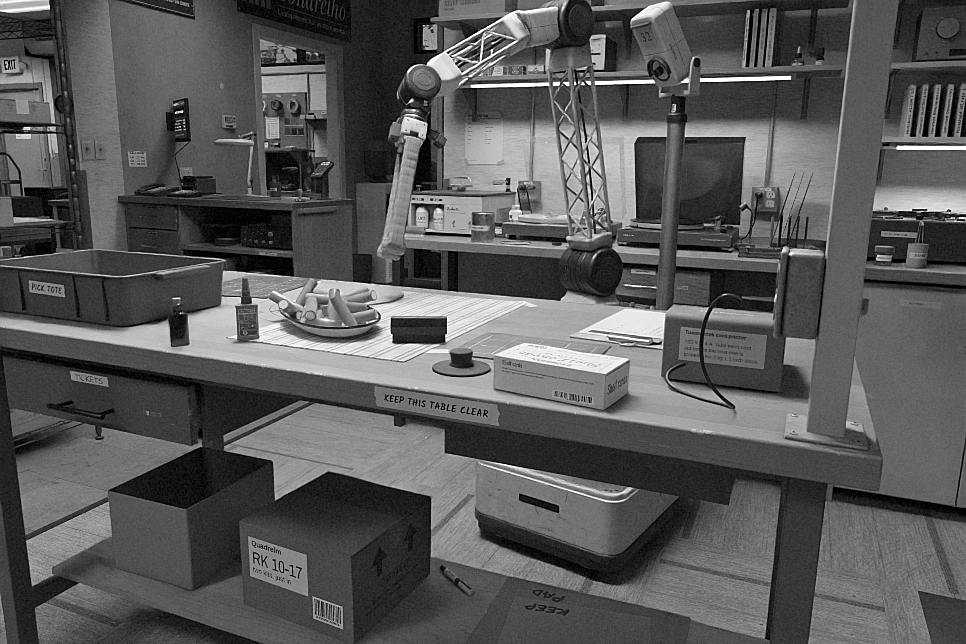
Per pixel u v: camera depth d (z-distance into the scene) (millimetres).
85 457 2918
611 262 2188
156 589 1656
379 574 1531
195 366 1202
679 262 2655
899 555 2283
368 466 2880
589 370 966
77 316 1409
